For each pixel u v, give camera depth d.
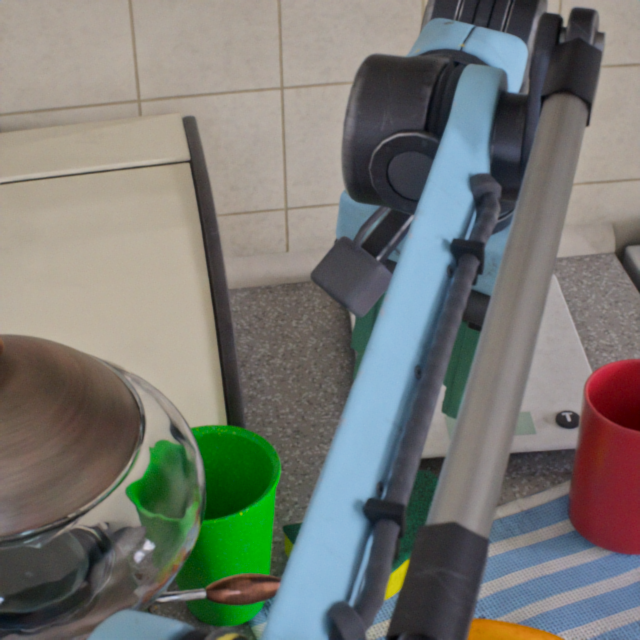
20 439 0.452
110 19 0.907
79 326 0.782
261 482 0.740
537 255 0.346
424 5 0.935
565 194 0.367
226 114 0.966
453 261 0.400
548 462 0.865
